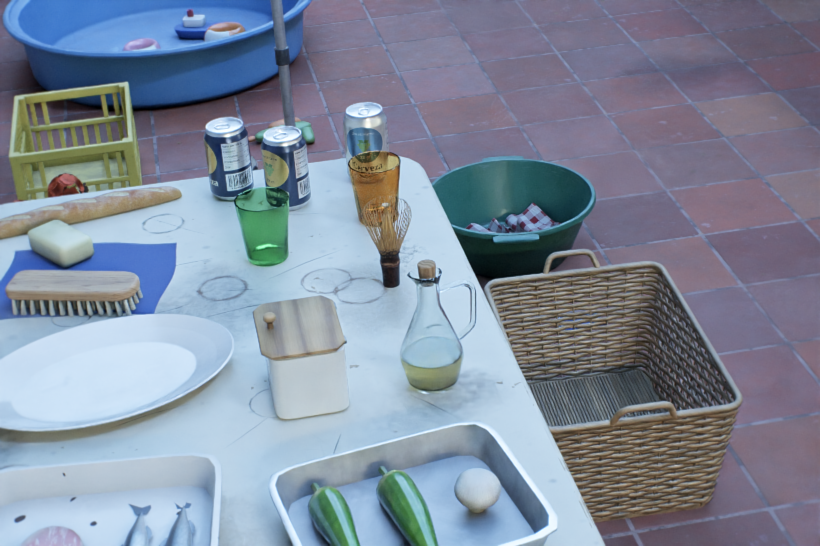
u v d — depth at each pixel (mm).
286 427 1749
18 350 1885
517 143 4069
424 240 2130
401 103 4356
